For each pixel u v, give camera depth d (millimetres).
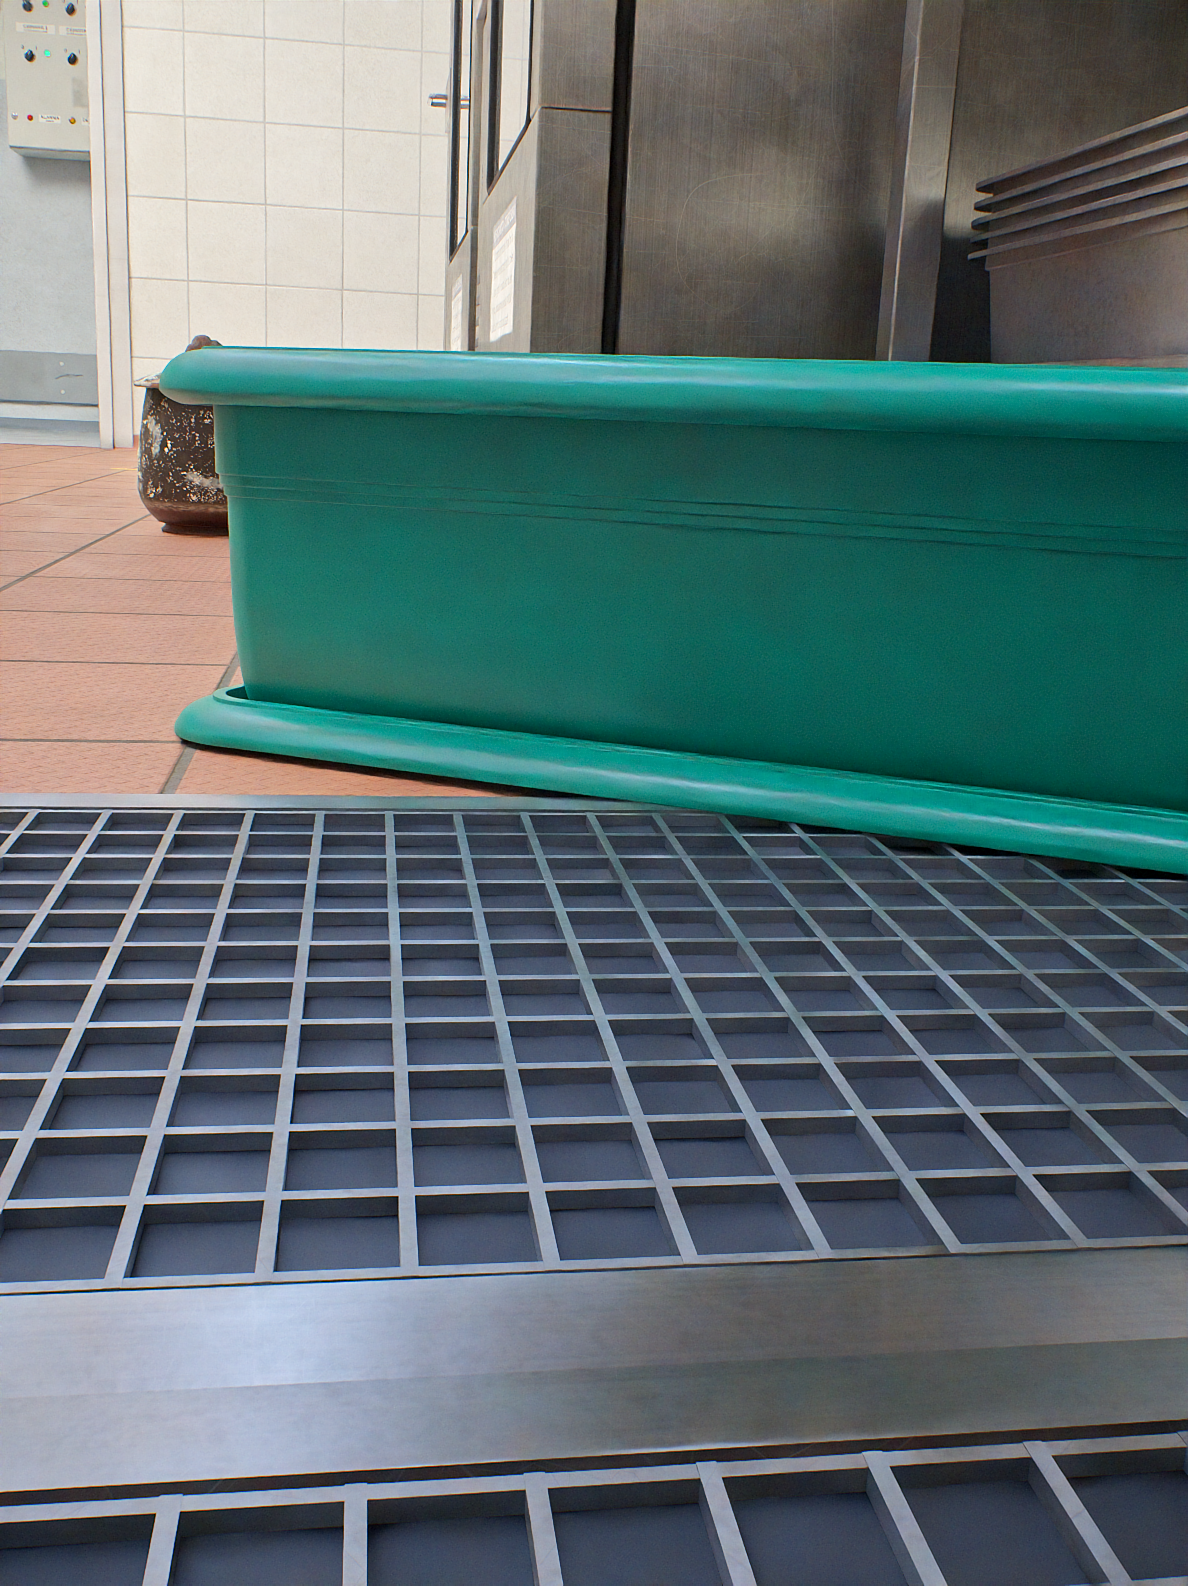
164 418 1571
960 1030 377
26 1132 294
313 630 632
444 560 602
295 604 632
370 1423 214
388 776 609
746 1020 369
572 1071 336
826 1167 304
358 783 595
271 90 3753
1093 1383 231
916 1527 200
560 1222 279
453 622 607
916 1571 193
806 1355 239
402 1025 354
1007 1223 286
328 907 447
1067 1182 299
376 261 3892
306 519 621
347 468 604
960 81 1379
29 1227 269
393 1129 304
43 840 494
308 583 627
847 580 545
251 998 376
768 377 519
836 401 509
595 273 1376
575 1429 215
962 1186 295
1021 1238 281
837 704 558
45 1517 194
